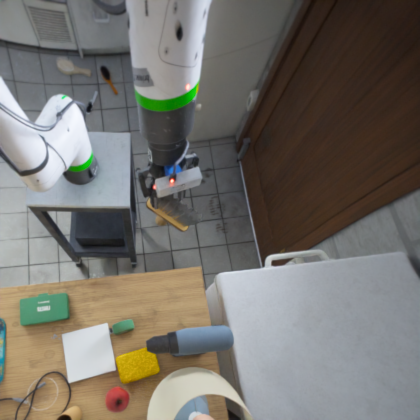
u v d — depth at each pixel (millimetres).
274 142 1570
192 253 1836
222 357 988
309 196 1308
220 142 2047
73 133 887
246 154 1896
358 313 880
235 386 880
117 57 2208
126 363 767
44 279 1788
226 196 1941
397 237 961
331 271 913
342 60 1205
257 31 1534
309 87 1336
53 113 861
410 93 986
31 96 2123
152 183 591
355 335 864
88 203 1074
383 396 826
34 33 2125
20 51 2190
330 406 815
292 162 1419
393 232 969
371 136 1054
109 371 798
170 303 855
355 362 845
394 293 896
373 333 866
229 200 1933
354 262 920
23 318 823
